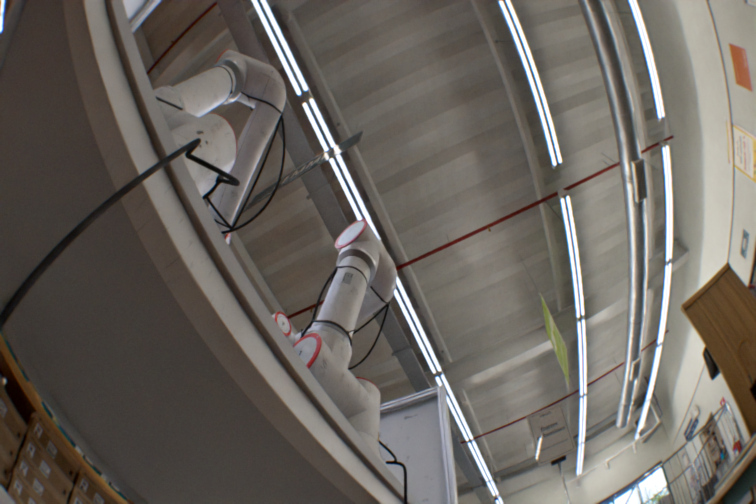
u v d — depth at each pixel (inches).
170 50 124.68
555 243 159.62
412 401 58.31
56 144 11.85
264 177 157.46
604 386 221.03
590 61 123.40
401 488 25.19
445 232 169.38
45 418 30.81
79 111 11.24
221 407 20.23
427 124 144.48
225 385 19.12
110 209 13.96
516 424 238.82
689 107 98.85
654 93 94.60
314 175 123.52
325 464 19.23
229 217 31.35
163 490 31.39
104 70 9.27
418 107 143.47
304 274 180.54
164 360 18.67
